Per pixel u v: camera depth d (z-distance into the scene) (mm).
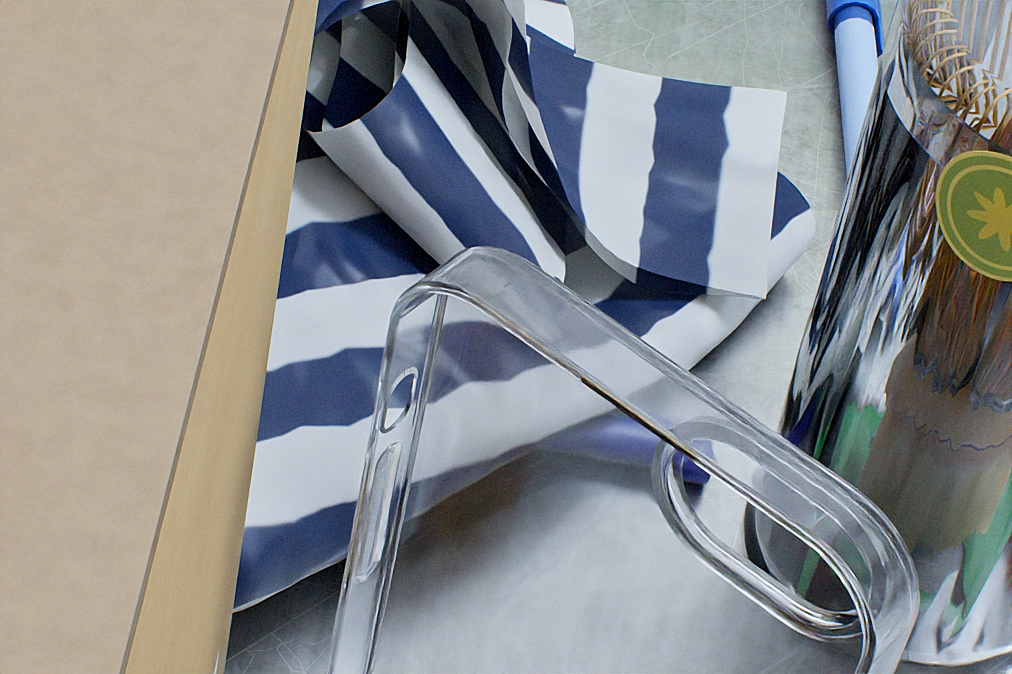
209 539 293
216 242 237
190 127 246
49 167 240
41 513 213
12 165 239
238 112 248
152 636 233
